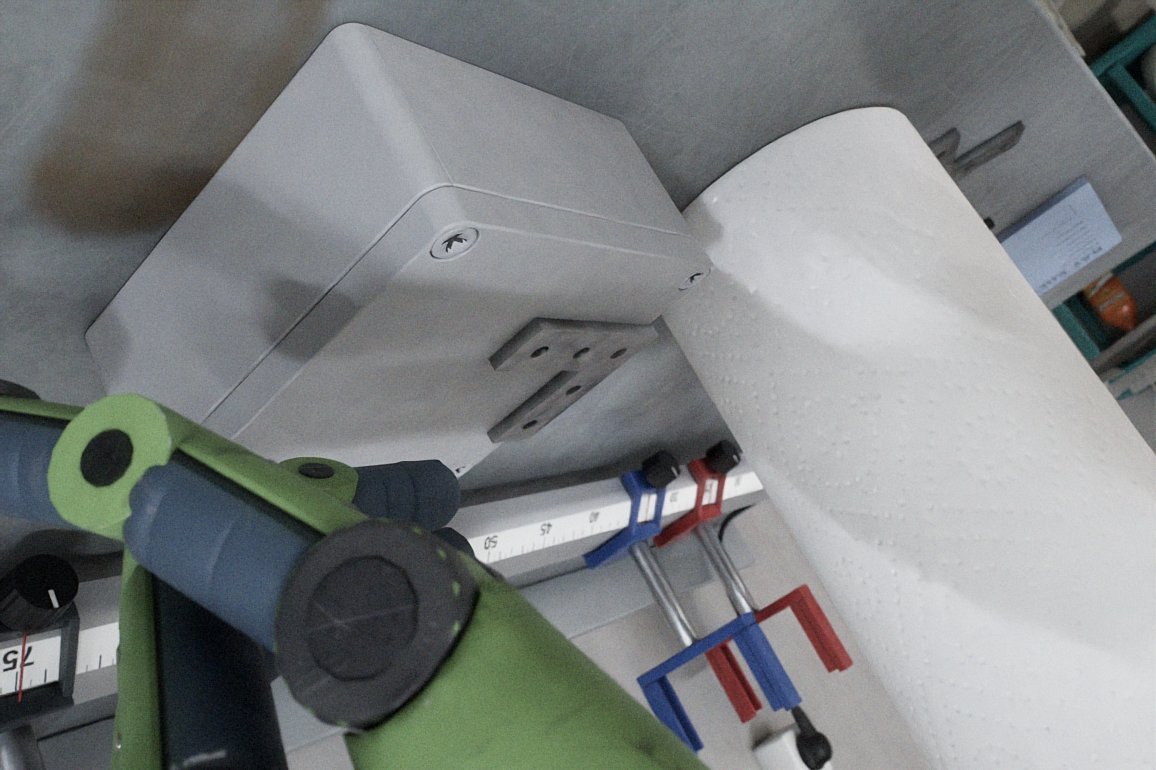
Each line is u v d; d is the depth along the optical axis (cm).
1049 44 43.4
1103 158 64.7
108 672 38.9
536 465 61.0
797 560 143.7
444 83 23.5
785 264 37.0
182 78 21.2
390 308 22.0
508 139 24.3
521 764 8.9
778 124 37.1
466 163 21.9
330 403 24.7
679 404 65.4
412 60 23.0
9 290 24.2
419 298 22.2
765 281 37.4
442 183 20.8
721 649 77.0
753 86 33.6
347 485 17.4
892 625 35.9
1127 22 298.2
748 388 38.7
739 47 31.1
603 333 28.7
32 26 18.4
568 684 9.7
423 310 22.8
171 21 19.8
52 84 19.7
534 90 27.4
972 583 33.5
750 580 131.4
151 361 25.5
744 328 38.2
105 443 12.1
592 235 24.6
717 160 37.1
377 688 10.0
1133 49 270.0
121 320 26.2
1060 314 281.2
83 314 26.4
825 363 36.2
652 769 9.1
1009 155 54.2
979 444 34.1
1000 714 33.2
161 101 21.4
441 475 19.0
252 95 22.6
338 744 75.4
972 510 33.7
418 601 10.2
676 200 38.4
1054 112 51.7
